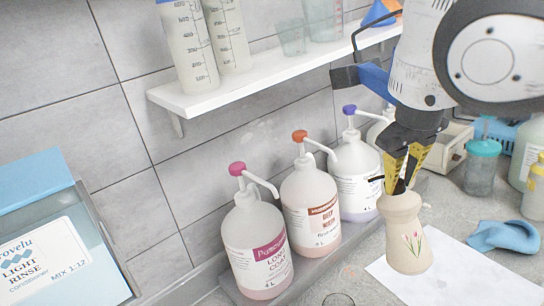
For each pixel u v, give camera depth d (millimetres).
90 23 615
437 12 324
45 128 618
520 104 237
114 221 748
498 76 232
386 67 1208
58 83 610
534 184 942
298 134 835
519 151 1065
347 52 755
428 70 356
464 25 237
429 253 522
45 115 612
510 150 1266
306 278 897
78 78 628
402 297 840
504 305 779
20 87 578
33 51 575
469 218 1038
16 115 586
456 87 259
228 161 894
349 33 871
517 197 1083
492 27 224
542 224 970
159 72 717
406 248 512
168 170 794
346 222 1058
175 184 816
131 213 767
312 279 916
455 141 1212
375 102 1226
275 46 883
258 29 837
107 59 649
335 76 506
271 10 844
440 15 324
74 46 610
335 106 1097
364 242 1024
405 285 869
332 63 1032
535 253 889
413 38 356
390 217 502
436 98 370
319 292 896
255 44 844
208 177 869
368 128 1245
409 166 494
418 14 338
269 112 933
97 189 706
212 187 886
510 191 1113
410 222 506
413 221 508
